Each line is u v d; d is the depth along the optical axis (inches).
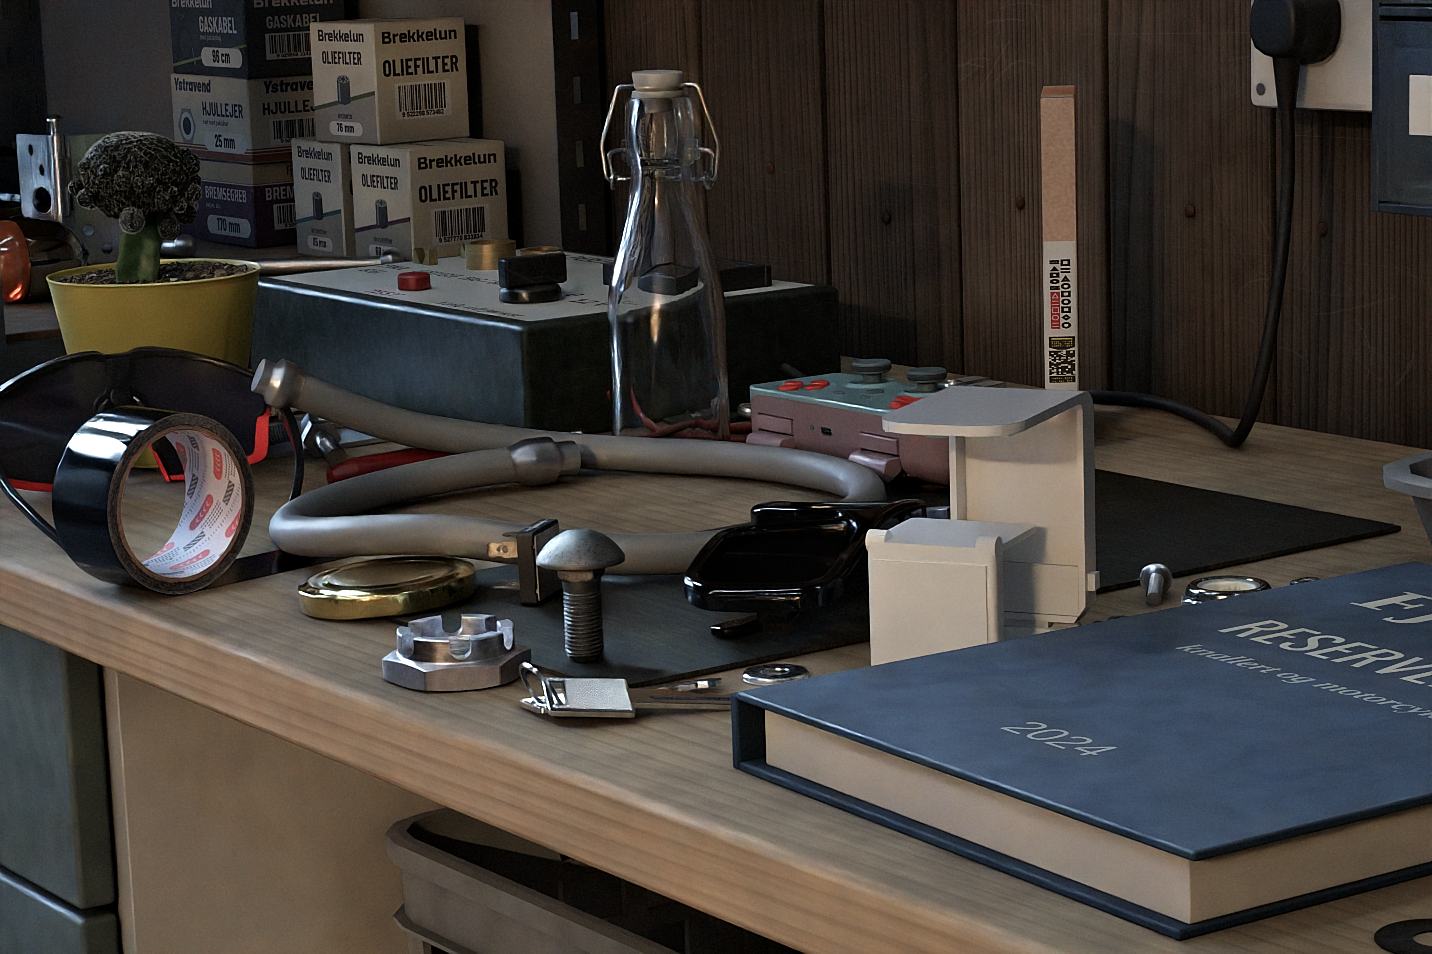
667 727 41.91
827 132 75.03
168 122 101.78
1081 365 68.55
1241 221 64.09
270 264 82.84
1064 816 34.56
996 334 70.70
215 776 56.03
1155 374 66.74
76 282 61.58
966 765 35.90
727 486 58.39
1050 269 60.53
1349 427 62.41
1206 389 65.56
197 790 55.86
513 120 85.03
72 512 50.37
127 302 60.36
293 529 52.00
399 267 73.50
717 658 45.10
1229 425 62.84
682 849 38.07
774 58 75.95
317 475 60.98
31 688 55.73
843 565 45.59
